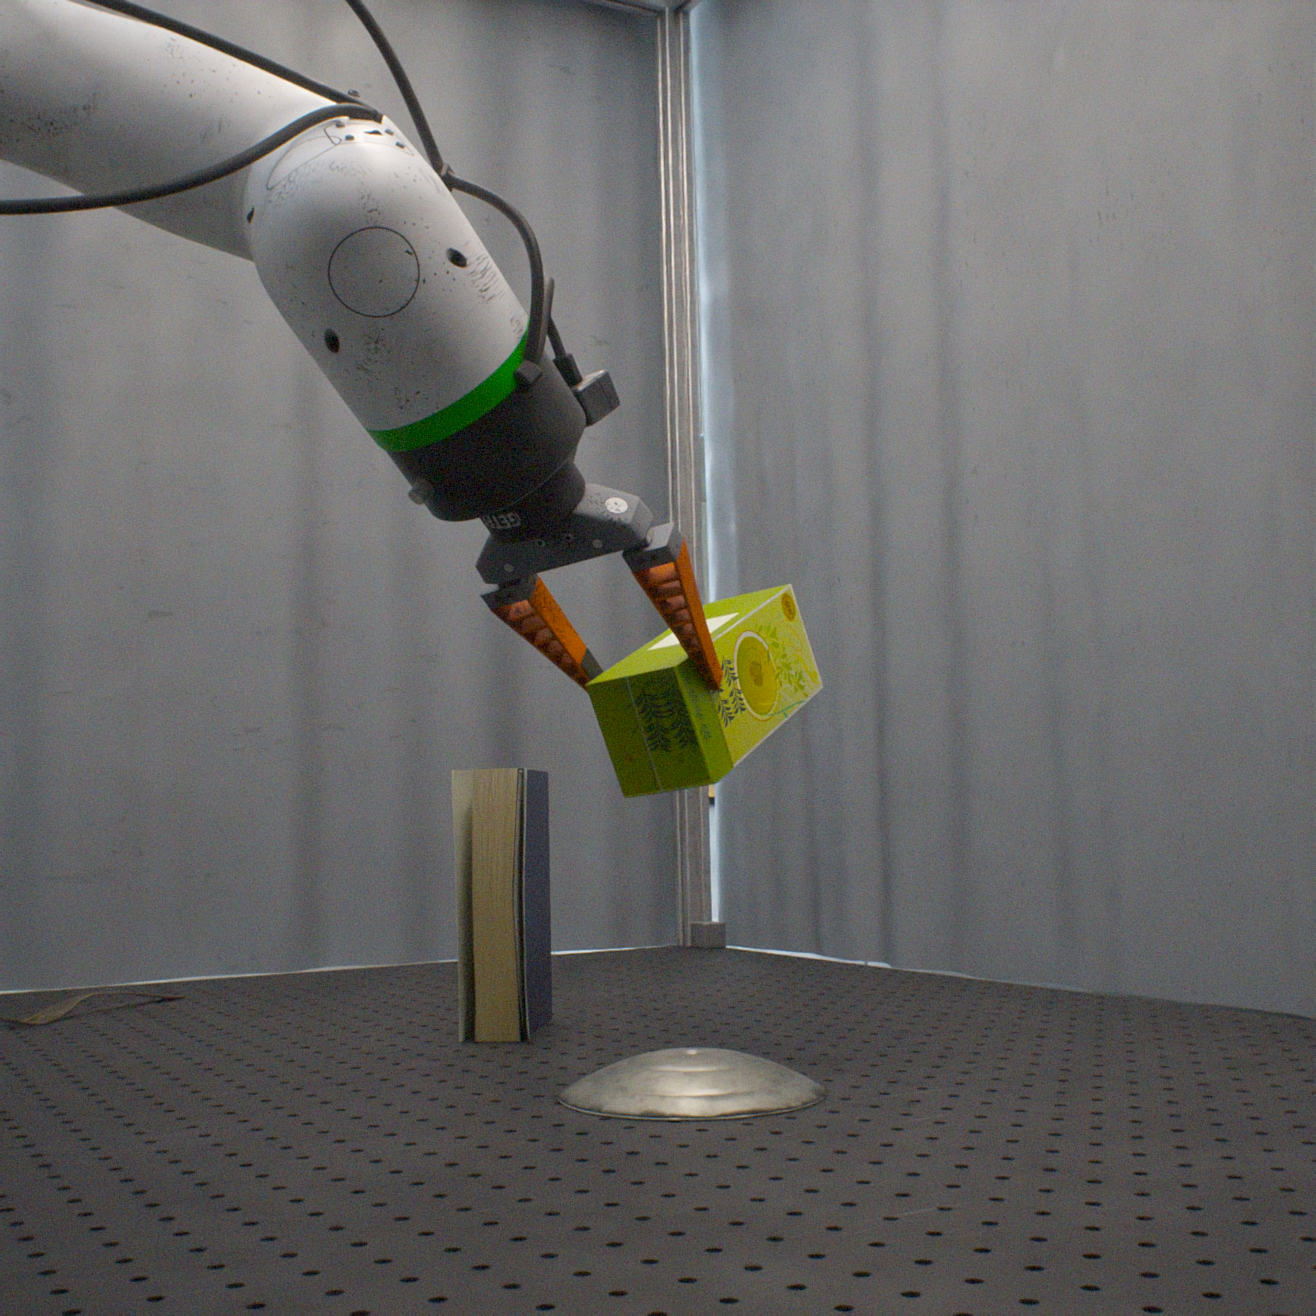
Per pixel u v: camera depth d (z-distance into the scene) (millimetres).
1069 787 1280
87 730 1461
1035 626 1326
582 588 1733
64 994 1380
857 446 1552
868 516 1535
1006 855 1333
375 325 762
